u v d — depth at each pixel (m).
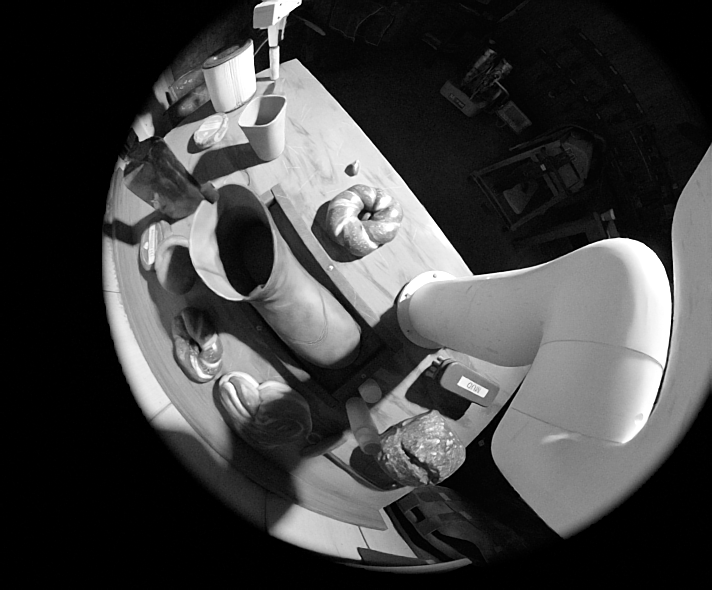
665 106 0.651
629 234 1.980
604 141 0.730
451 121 1.619
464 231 1.464
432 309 0.245
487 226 1.563
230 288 0.141
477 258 1.476
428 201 1.381
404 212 0.344
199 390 0.146
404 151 1.369
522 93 2.326
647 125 1.063
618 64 0.847
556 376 0.075
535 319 0.132
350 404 0.242
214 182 0.212
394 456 0.210
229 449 0.110
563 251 1.596
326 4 0.544
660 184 1.346
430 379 0.318
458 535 0.112
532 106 2.380
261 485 0.097
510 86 2.366
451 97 1.593
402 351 0.307
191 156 0.183
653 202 1.643
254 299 0.118
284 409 0.182
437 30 1.449
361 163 0.325
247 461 0.120
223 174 0.220
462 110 1.658
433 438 0.237
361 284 0.299
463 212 1.487
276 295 0.168
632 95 1.024
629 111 1.236
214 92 0.150
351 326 0.241
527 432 0.062
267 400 0.177
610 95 1.323
